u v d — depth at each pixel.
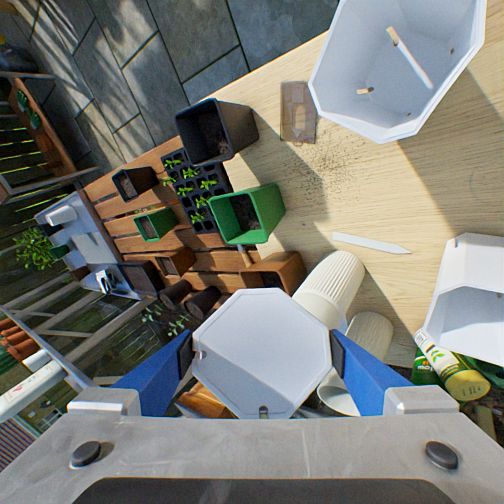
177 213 0.811
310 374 0.157
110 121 1.977
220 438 0.067
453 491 0.052
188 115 0.386
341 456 0.060
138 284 1.168
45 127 2.093
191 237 0.837
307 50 0.321
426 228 0.360
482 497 0.051
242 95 0.401
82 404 0.083
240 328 0.169
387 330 0.461
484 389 0.331
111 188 0.948
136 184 0.710
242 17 1.112
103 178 0.944
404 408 0.081
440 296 0.330
